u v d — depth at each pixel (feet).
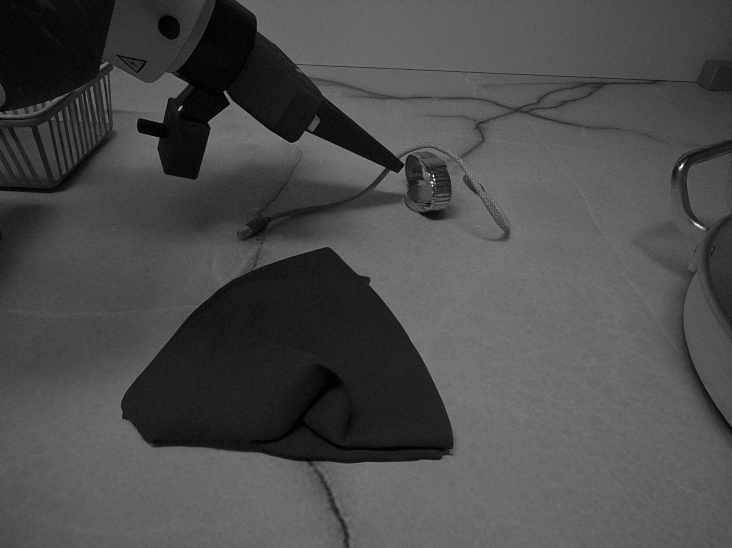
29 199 1.578
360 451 0.930
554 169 1.880
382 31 2.584
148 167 1.765
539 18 2.544
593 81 2.675
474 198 1.694
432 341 1.183
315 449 0.926
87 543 0.812
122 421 0.986
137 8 0.910
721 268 1.362
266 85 1.068
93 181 1.677
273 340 1.088
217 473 0.912
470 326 1.227
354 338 1.159
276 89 1.063
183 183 1.691
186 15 0.950
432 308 1.270
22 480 0.887
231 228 1.502
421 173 1.710
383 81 2.541
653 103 2.459
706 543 0.852
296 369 0.927
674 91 2.606
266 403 0.907
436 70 2.703
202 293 1.278
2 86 0.584
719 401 1.000
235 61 1.071
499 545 0.836
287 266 1.320
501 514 0.876
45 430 0.964
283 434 0.931
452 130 2.114
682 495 0.916
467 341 1.188
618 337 1.219
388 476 0.921
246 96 1.084
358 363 1.104
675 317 1.282
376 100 2.339
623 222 1.617
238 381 0.939
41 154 1.501
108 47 0.961
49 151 1.803
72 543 0.811
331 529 0.844
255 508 0.866
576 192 1.754
